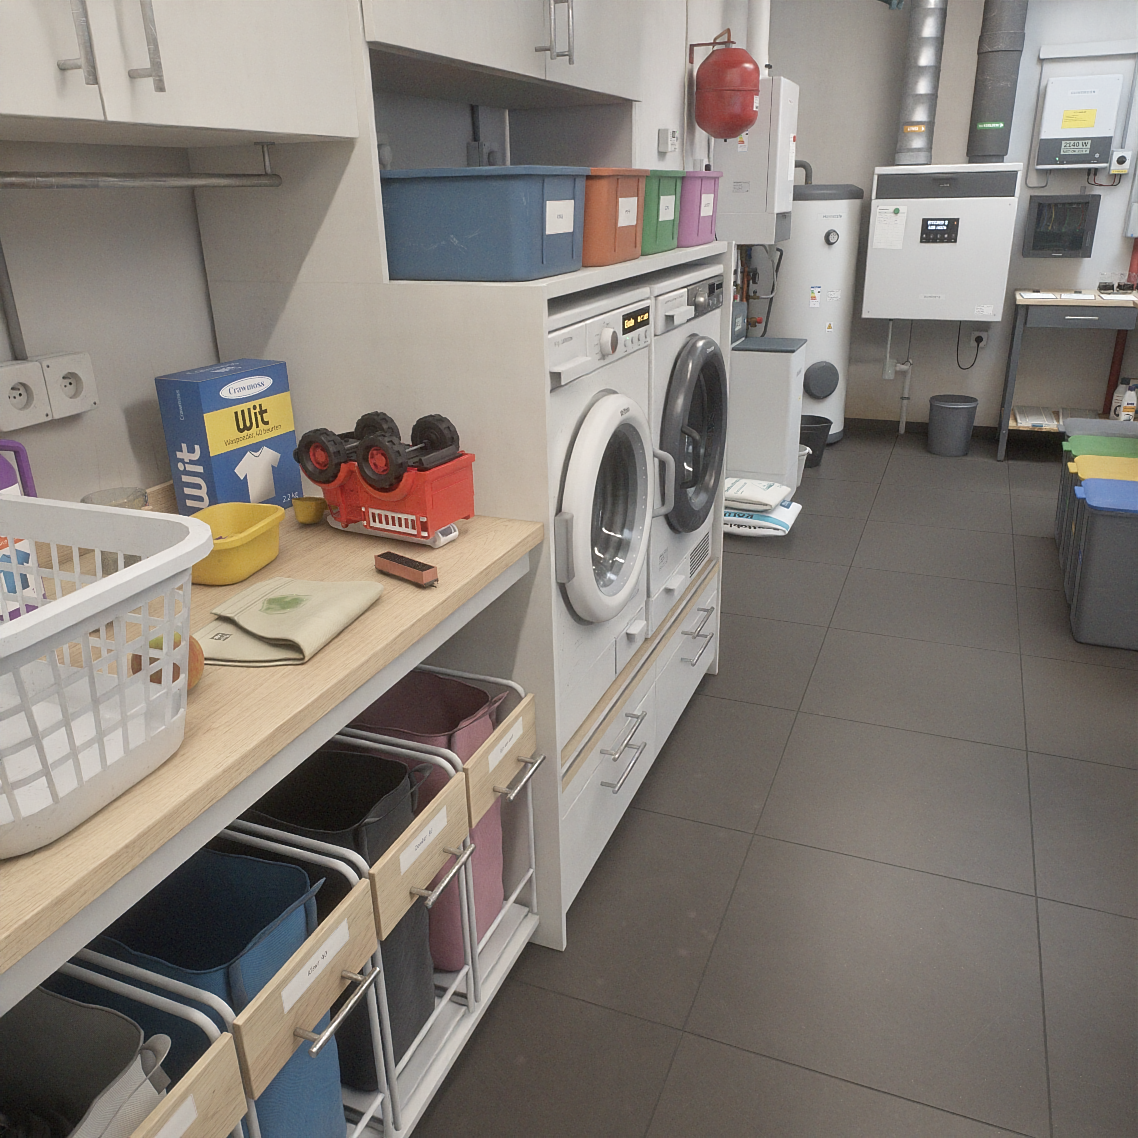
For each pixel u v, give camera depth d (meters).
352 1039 1.451
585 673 1.939
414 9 1.487
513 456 1.557
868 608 3.423
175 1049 1.147
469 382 1.540
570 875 1.918
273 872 1.277
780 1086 1.614
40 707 1.026
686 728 2.689
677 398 2.178
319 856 1.262
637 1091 1.611
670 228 2.135
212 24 1.166
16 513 1.001
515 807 1.822
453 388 1.555
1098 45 4.785
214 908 1.349
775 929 1.955
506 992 1.816
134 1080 0.982
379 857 1.378
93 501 1.513
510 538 1.507
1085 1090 1.595
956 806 2.327
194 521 0.922
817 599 3.507
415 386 1.581
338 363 1.622
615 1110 1.578
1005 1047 1.677
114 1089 0.957
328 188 1.514
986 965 1.853
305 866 1.347
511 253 1.485
